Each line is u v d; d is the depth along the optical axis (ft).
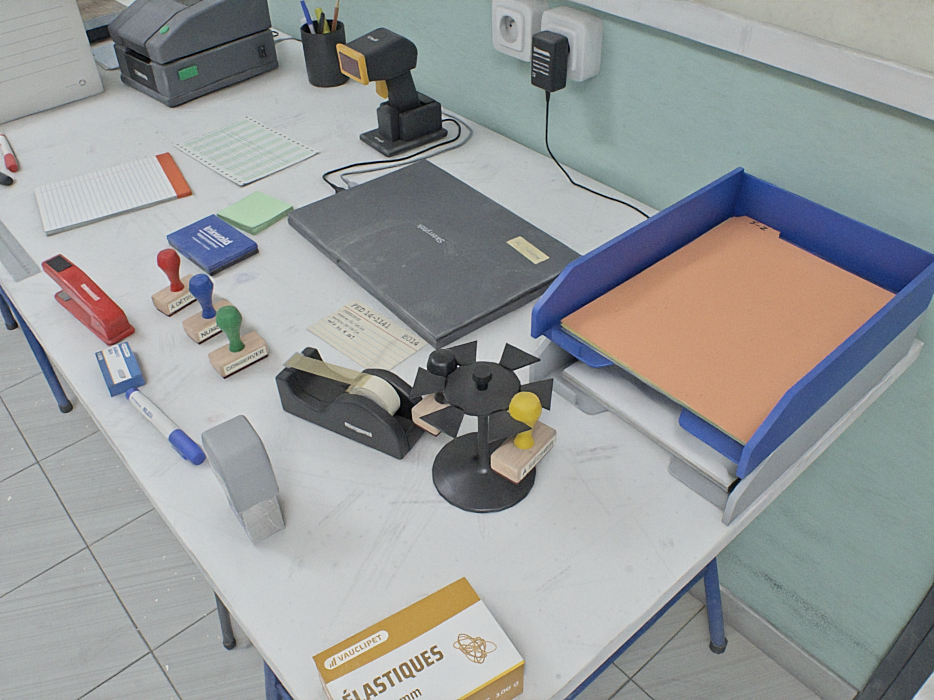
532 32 3.628
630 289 2.784
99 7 5.587
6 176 3.962
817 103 2.846
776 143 3.052
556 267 3.196
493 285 3.115
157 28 4.488
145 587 4.983
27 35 4.414
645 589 2.172
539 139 4.083
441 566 2.245
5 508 5.475
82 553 5.184
